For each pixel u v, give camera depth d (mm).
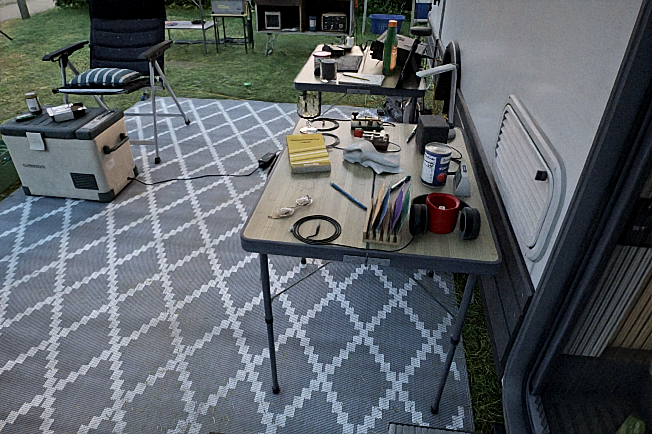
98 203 2419
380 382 1502
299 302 1816
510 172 1124
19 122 2280
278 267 1995
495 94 1361
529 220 948
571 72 807
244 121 3420
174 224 2262
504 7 1322
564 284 820
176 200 2456
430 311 1783
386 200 1038
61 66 2666
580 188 724
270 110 3625
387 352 1608
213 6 4913
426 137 1375
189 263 2010
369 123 1578
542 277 847
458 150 1450
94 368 1525
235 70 4583
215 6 4909
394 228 1025
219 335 1663
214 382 1491
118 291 1850
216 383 1489
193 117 3487
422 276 1956
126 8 2849
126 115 3333
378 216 1089
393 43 2050
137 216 2317
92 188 2371
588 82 734
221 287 1882
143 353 1585
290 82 4280
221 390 1468
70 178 2358
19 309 1746
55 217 2302
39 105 2368
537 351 917
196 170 2751
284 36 5974
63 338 1633
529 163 983
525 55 1090
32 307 1757
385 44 2061
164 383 1483
